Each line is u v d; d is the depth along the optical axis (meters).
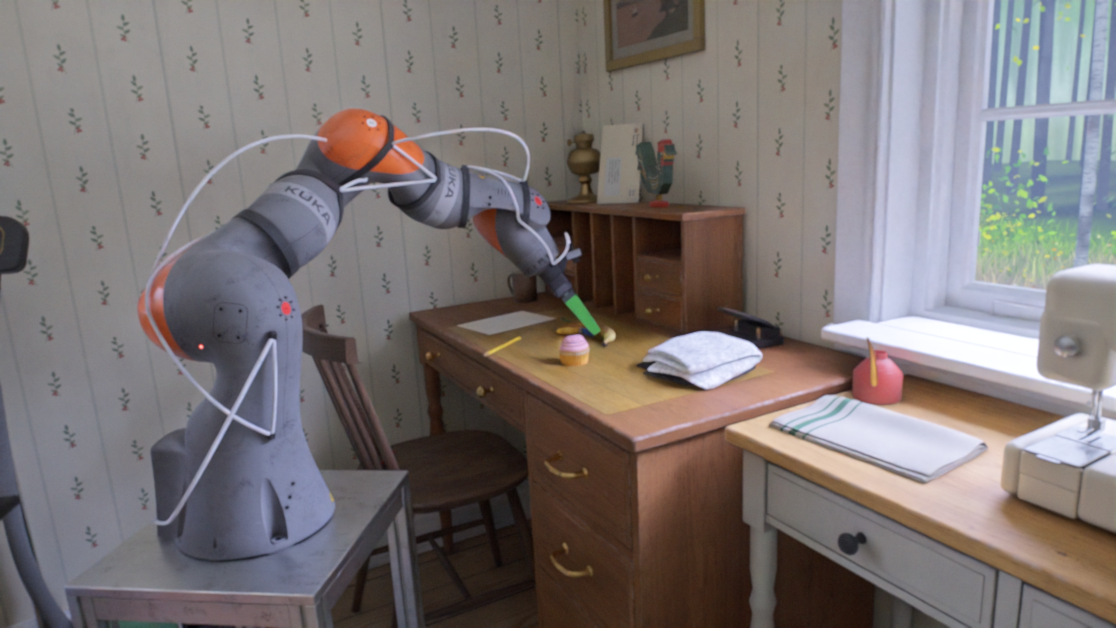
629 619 1.172
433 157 1.441
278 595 0.963
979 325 1.280
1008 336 1.217
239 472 1.059
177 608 0.991
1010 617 0.763
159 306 1.023
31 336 1.618
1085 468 0.763
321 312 1.727
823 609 1.365
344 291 1.946
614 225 1.804
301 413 1.944
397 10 1.891
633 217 1.716
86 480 1.719
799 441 1.035
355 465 2.042
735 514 1.203
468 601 1.634
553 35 2.119
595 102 2.132
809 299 1.514
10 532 1.517
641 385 1.285
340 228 1.913
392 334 2.031
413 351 2.070
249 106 1.758
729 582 1.224
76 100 1.586
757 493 1.091
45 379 1.645
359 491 1.257
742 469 1.193
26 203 1.573
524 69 2.092
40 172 1.576
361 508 1.195
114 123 1.628
